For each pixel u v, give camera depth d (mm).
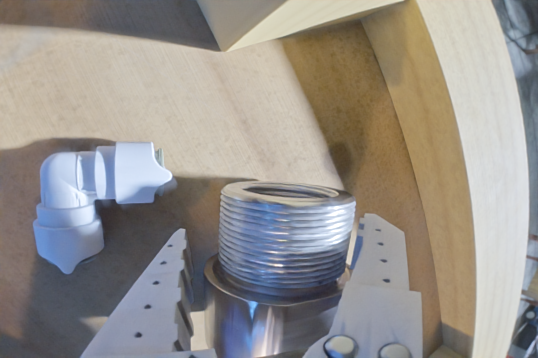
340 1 84
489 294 186
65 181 82
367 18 137
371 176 160
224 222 100
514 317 244
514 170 169
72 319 104
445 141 141
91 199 92
